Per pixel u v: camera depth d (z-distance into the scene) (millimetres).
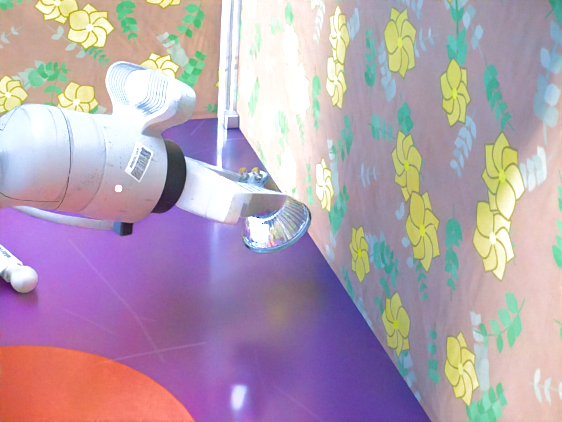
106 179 593
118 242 880
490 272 565
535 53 491
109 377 692
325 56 826
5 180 563
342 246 827
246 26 1082
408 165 674
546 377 507
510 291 543
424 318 667
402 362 713
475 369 593
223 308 789
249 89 1093
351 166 788
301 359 730
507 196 538
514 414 545
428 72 626
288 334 760
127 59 1109
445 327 634
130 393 677
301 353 737
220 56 1141
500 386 561
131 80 630
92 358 712
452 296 620
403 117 674
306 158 906
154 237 893
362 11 731
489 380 575
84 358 711
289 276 843
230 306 793
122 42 1097
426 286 660
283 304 800
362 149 760
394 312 722
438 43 607
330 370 718
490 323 570
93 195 594
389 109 698
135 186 609
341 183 816
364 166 759
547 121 487
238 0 1094
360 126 760
